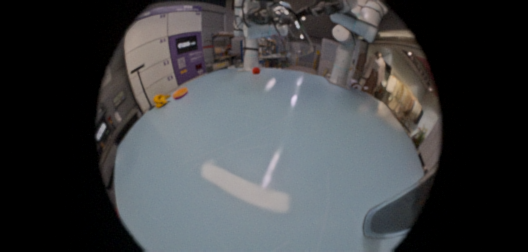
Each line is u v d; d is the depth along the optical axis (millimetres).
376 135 196
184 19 336
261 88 386
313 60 6485
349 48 350
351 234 51
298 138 192
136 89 276
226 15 1129
